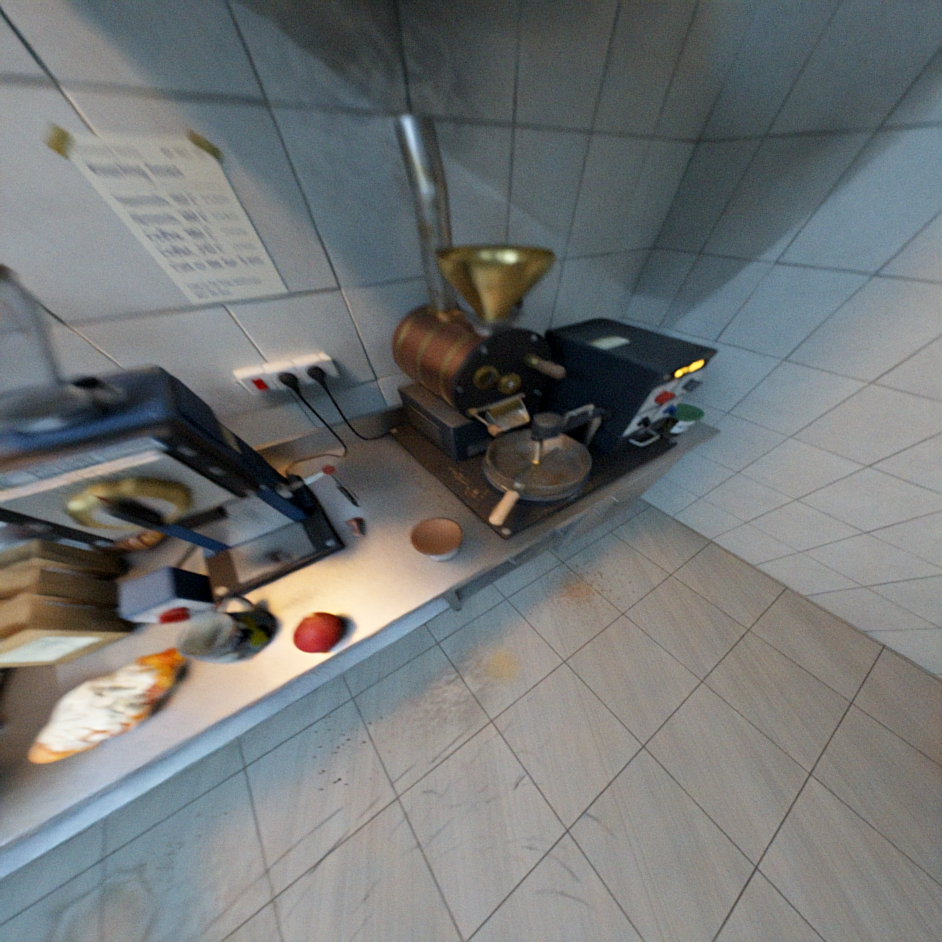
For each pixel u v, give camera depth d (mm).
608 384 671
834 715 984
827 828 812
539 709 996
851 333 744
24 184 341
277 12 342
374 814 830
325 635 462
